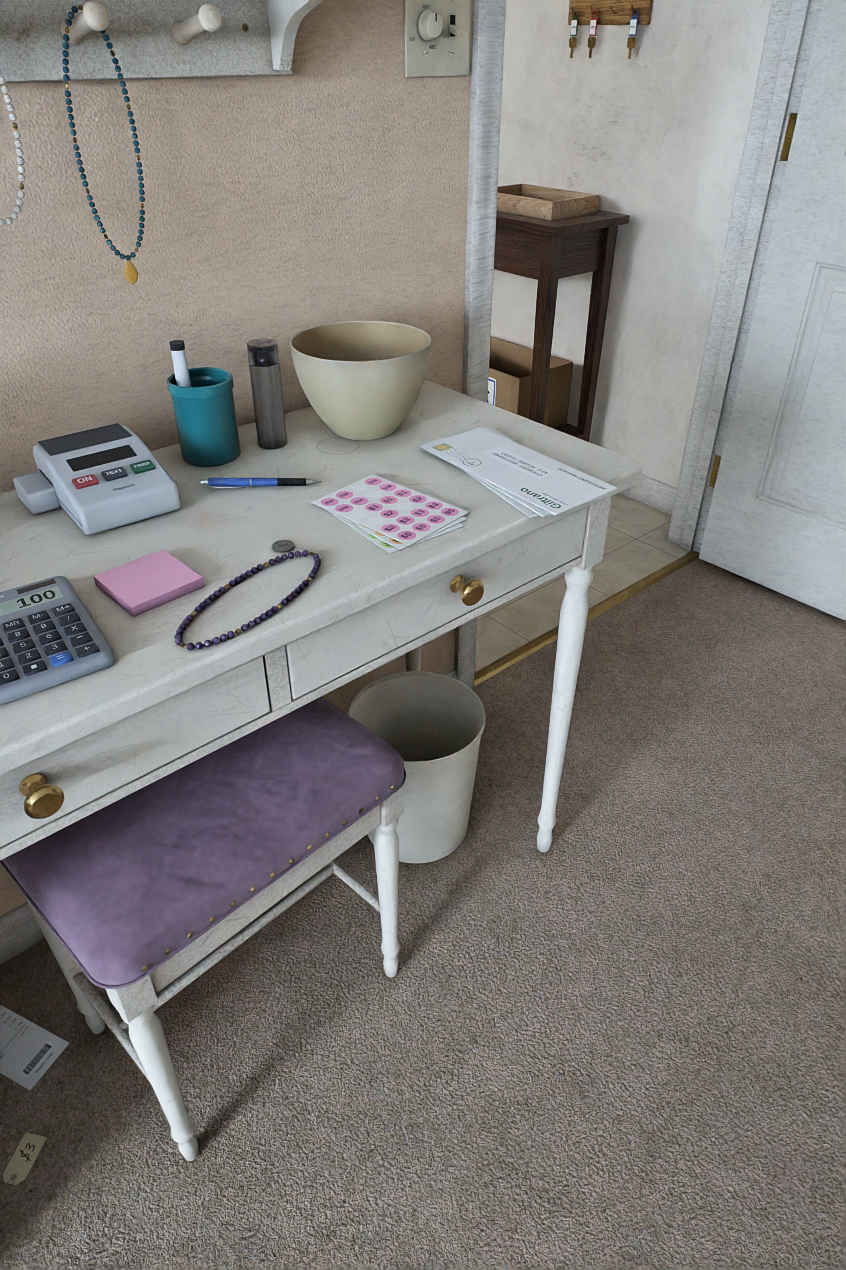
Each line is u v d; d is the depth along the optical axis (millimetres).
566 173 2373
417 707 1510
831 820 1547
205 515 925
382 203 1158
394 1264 982
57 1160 1073
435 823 1398
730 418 2068
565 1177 1059
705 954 1320
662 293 2290
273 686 832
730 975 1290
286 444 1087
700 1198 1040
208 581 812
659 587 2206
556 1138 1097
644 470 2569
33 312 927
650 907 1391
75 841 894
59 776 708
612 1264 983
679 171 2120
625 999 1257
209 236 1019
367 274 1194
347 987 1272
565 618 1181
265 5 927
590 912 1383
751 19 1858
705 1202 1036
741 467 2099
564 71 2254
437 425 1142
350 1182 1054
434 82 1127
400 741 1545
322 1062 1178
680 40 1992
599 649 1981
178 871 863
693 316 2246
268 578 817
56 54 820
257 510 935
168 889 846
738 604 2141
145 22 858
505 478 990
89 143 889
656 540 2413
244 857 886
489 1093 1144
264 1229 1011
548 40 2255
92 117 880
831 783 1625
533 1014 1238
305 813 936
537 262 2202
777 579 2151
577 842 1504
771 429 2001
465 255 1297
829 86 1628
